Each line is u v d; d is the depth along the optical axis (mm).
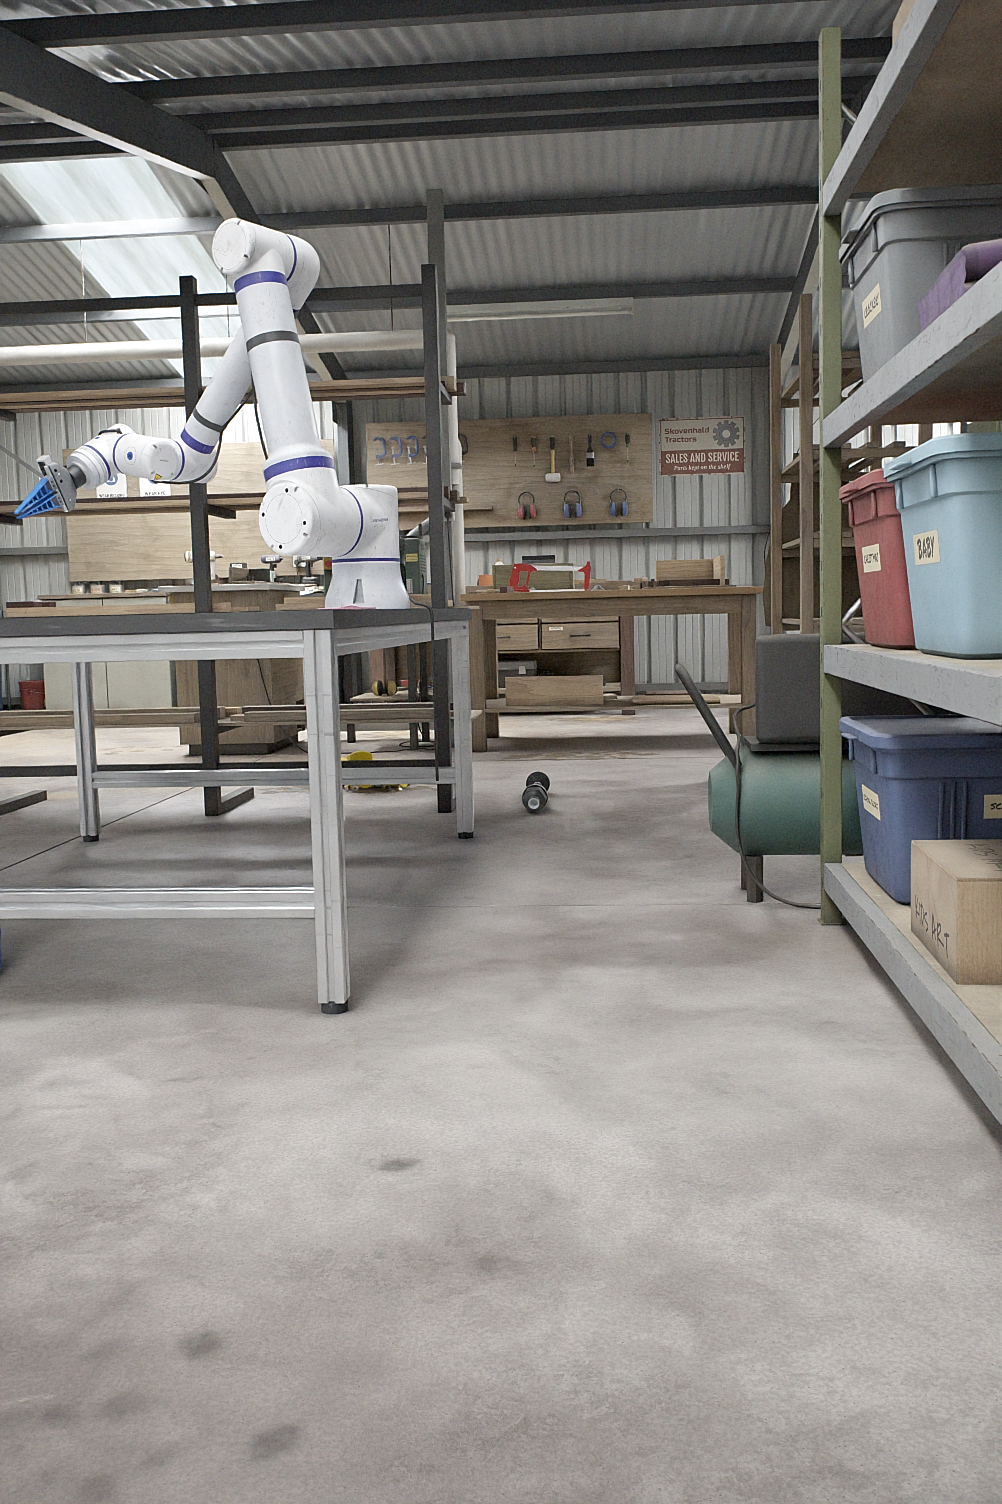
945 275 1977
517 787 5390
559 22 4731
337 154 6577
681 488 9371
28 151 6408
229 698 6906
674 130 6403
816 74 5879
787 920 3012
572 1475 1102
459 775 4185
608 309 8474
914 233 2354
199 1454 1142
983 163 2627
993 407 2614
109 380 9600
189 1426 1182
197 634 2345
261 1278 1443
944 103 2304
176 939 2980
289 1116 1908
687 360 9212
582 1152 1756
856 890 2655
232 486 9535
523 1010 2385
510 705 6924
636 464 9280
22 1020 2402
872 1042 2164
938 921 2093
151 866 3869
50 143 6396
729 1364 1257
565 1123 1856
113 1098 1998
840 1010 2338
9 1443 1164
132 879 3682
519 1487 1088
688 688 3142
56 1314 1379
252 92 5294
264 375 2921
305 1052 2186
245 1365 1276
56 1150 1807
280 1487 1096
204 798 4825
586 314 8096
